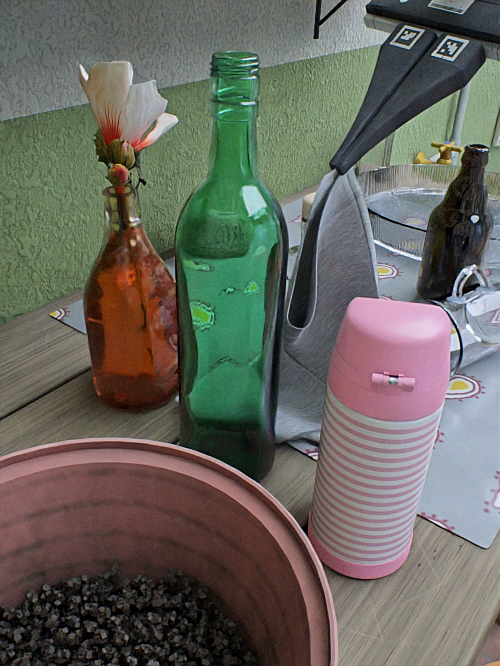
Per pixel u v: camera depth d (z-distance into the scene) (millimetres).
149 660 342
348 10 1020
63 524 381
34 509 371
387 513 394
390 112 435
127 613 381
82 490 378
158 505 380
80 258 758
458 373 631
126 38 699
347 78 1089
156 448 376
